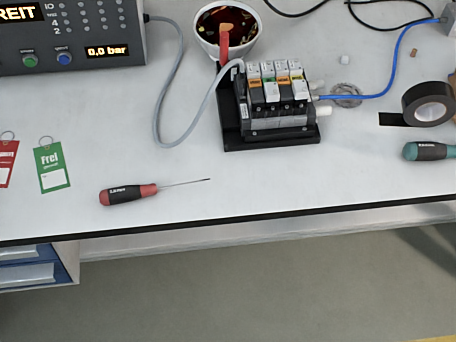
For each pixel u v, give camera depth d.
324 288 1.881
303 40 1.253
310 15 1.298
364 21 1.291
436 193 1.041
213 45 1.127
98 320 1.807
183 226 1.014
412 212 1.795
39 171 1.050
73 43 1.112
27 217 0.997
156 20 1.280
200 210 1.012
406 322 1.822
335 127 1.121
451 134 1.117
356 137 1.108
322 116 1.135
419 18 1.300
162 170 1.057
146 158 1.071
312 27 1.277
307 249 1.958
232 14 1.194
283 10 1.306
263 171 1.060
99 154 1.074
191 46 1.237
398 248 1.967
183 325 1.803
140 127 1.112
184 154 1.078
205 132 1.108
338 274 1.909
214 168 1.062
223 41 1.024
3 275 1.125
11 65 1.141
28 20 1.049
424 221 1.812
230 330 1.797
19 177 1.043
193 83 1.177
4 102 1.140
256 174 1.056
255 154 1.081
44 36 1.088
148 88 1.168
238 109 1.085
